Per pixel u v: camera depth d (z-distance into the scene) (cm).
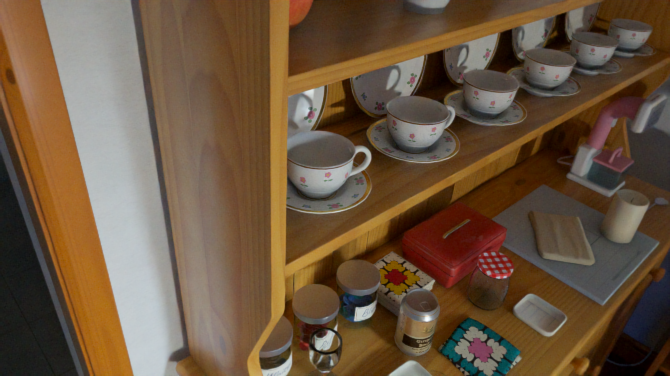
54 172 58.3
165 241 76.3
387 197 68.1
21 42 50.2
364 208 65.7
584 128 148.4
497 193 135.3
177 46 51.9
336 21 57.8
